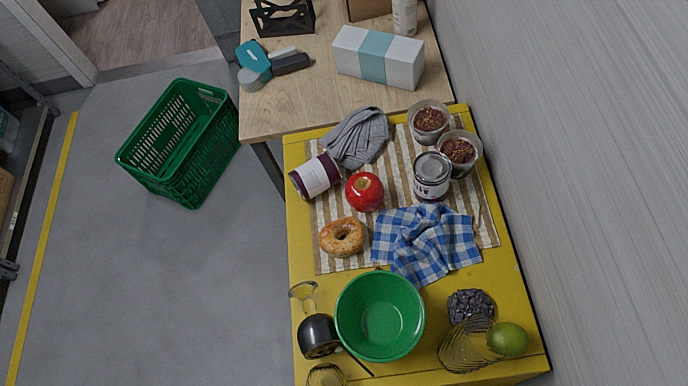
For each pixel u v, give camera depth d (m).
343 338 0.733
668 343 0.401
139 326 1.940
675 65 0.333
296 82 1.269
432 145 0.973
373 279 0.791
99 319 1.985
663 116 0.358
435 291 0.824
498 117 0.822
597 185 0.490
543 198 0.663
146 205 2.249
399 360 0.776
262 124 1.213
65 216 2.297
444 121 0.933
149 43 2.870
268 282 1.947
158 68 2.738
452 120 0.997
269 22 1.410
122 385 1.825
